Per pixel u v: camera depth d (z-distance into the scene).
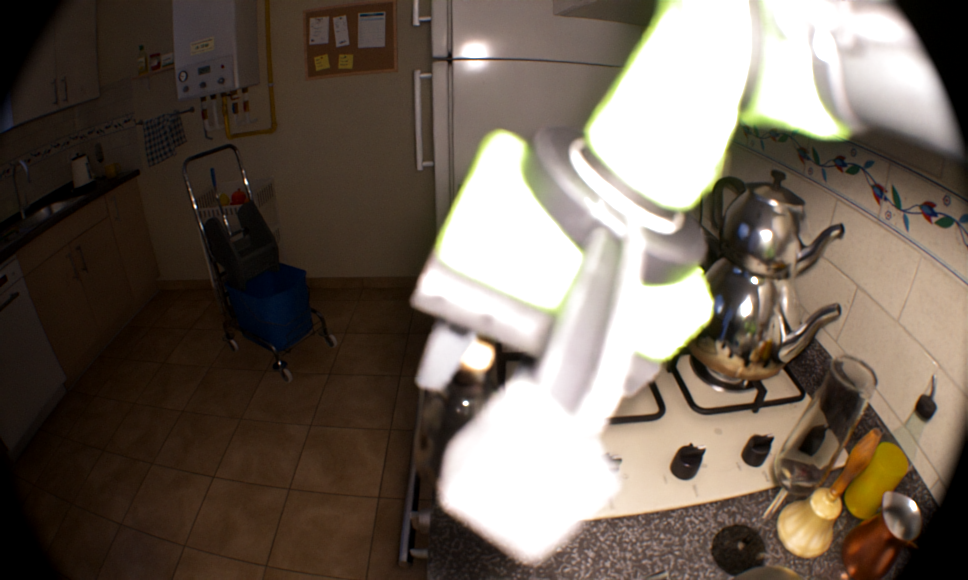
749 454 0.449
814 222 0.603
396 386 1.949
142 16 1.779
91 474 1.294
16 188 1.522
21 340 1.318
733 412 0.536
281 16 1.909
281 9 1.889
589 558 0.381
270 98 2.097
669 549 0.378
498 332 0.161
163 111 2.106
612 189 0.129
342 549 1.235
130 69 1.938
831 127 0.079
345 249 2.592
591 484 0.071
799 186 0.636
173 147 2.159
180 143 2.178
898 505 0.286
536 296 0.147
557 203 0.125
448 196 1.503
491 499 0.072
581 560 0.380
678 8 0.093
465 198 0.132
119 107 2.050
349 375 2.006
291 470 1.506
